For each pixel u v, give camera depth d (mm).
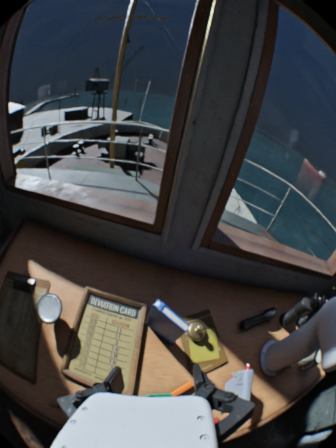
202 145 319
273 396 267
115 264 535
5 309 290
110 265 528
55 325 342
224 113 267
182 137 308
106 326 387
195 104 261
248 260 486
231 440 528
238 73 207
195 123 287
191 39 177
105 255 550
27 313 323
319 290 560
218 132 294
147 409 71
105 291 461
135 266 547
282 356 294
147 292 491
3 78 185
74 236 574
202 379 112
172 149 330
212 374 341
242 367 355
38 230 543
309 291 571
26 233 514
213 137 303
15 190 473
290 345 283
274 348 345
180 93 254
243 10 97
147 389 295
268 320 448
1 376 139
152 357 359
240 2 82
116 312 422
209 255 512
